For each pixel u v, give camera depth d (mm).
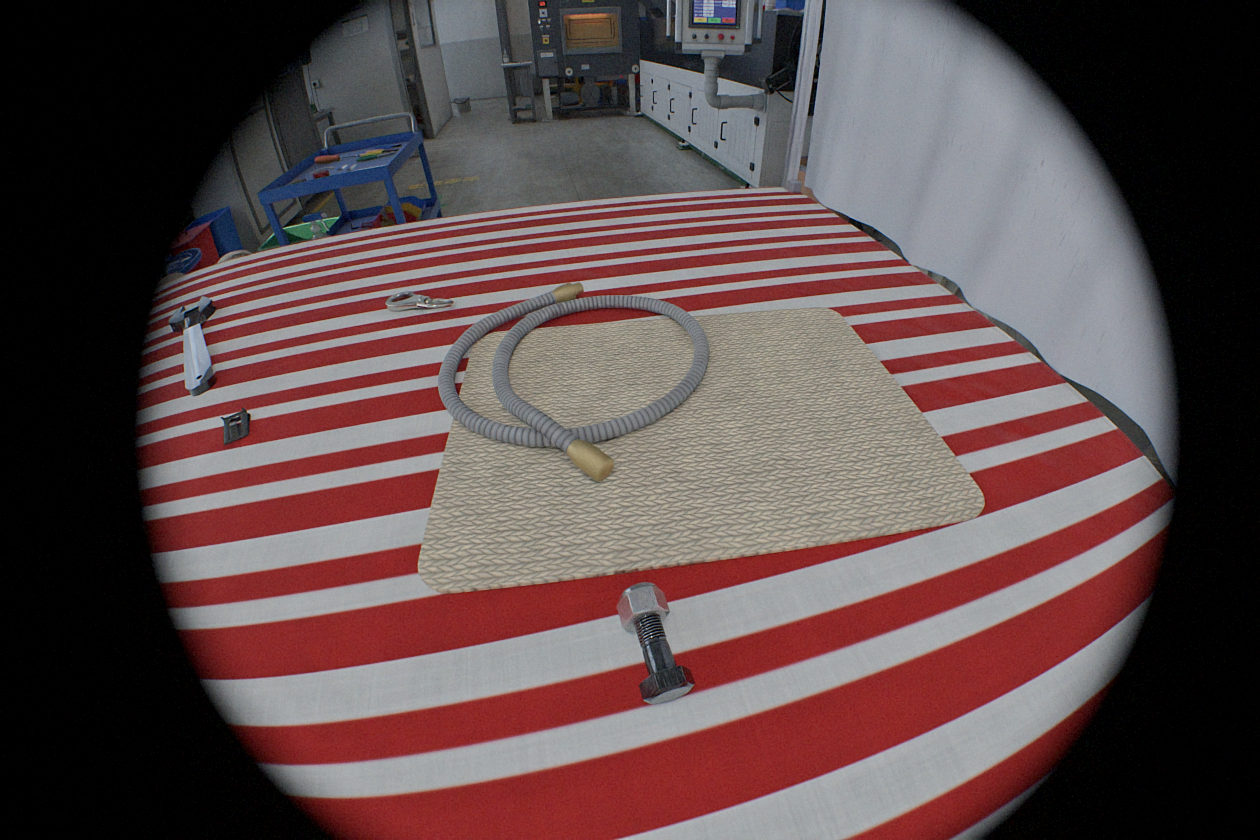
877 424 334
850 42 568
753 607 238
